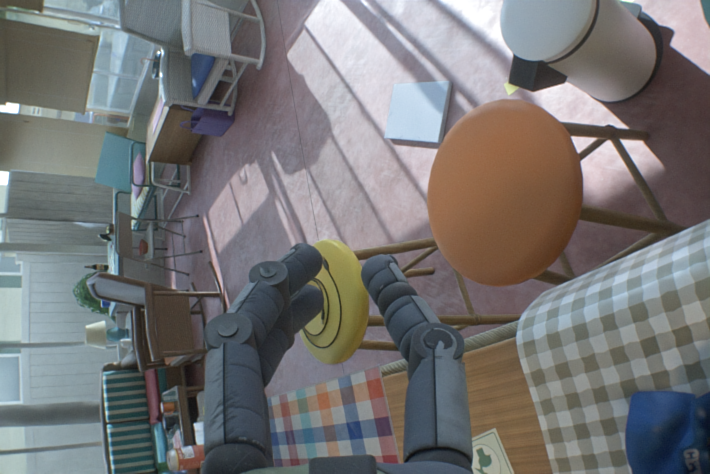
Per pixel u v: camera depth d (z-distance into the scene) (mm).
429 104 1873
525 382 464
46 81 3760
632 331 372
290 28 3012
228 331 155
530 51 1023
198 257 4377
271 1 3314
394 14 2118
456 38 1793
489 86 1655
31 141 4459
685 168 1096
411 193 1980
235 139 3706
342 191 2405
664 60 1137
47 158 4802
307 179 2704
